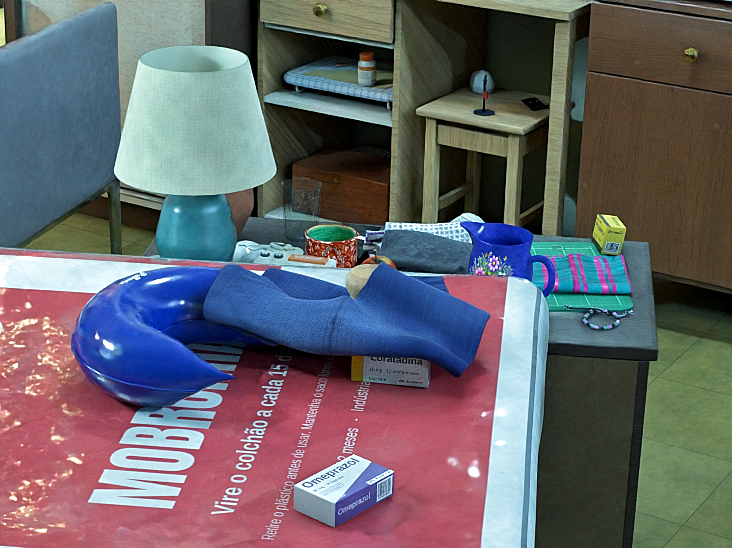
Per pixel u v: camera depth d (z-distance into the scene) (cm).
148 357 205.0
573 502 267.7
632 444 262.9
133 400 206.9
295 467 196.7
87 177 402.0
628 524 267.9
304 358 224.7
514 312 238.2
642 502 336.2
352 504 185.9
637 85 395.0
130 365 205.0
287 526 184.6
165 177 255.4
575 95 457.1
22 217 374.0
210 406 210.9
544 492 267.6
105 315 211.2
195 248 264.9
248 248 280.6
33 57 370.0
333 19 430.9
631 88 396.1
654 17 387.8
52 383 215.8
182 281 223.0
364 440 203.7
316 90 458.5
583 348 258.1
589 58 399.3
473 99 435.7
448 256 274.6
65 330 231.5
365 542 181.5
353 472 189.9
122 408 209.8
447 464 197.6
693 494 339.7
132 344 206.0
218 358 224.0
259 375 219.4
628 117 398.7
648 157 399.1
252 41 452.6
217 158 255.4
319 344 214.8
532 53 460.0
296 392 215.1
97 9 399.1
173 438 202.7
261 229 300.4
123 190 471.0
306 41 464.4
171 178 255.2
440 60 444.8
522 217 430.2
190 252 265.1
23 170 371.3
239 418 208.0
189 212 264.2
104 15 400.6
